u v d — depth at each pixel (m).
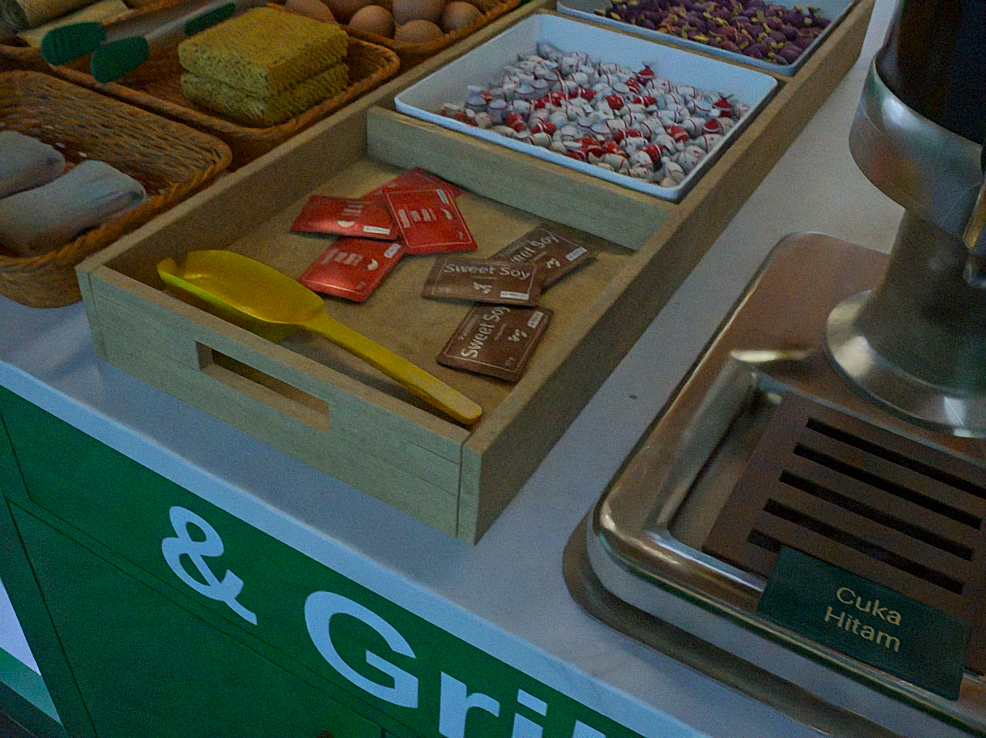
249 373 0.565
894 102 0.461
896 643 0.424
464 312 0.623
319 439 0.529
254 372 0.566
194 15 0.835
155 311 0.544
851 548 0.470
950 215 0.451
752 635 0.441
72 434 0.626
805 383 0.561
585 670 0.460
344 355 0.583
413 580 0.493
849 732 0.439
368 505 0.529
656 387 0.620
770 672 0.449
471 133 0.730
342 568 0.518
